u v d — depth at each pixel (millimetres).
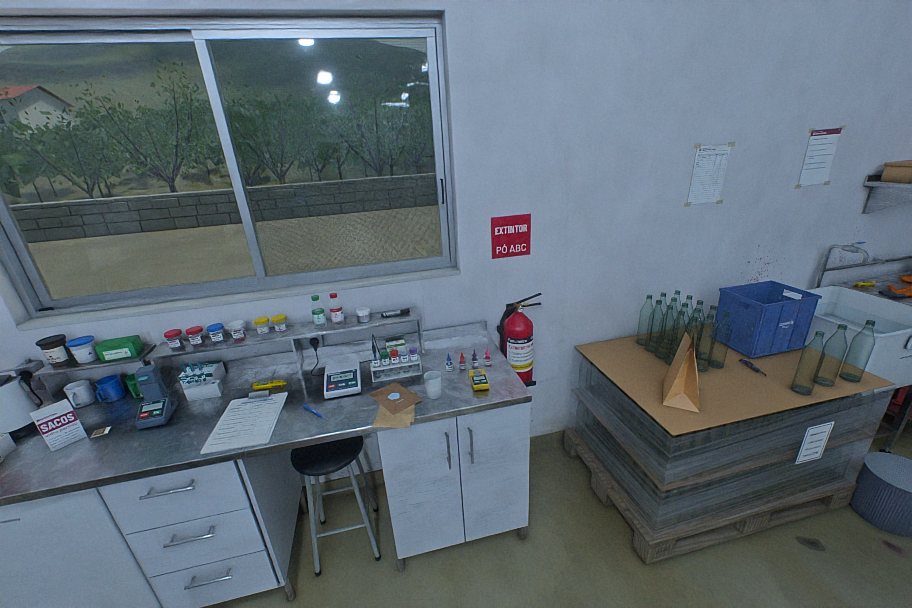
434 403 1548
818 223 2381
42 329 1640
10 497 1236
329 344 1951
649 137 1939
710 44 1842
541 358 2277
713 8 1786
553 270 2086
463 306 2043
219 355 1847
